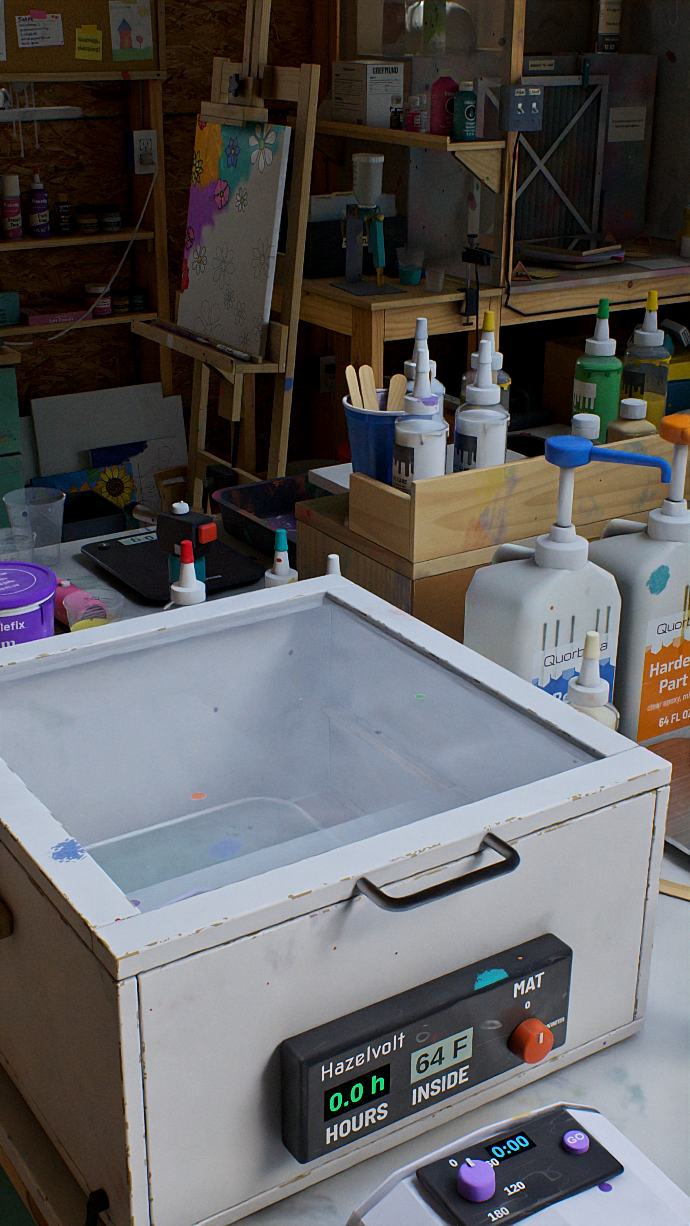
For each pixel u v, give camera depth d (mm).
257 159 3300
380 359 3757
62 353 4313
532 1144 801
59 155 4115
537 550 1286
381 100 3959
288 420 3429
